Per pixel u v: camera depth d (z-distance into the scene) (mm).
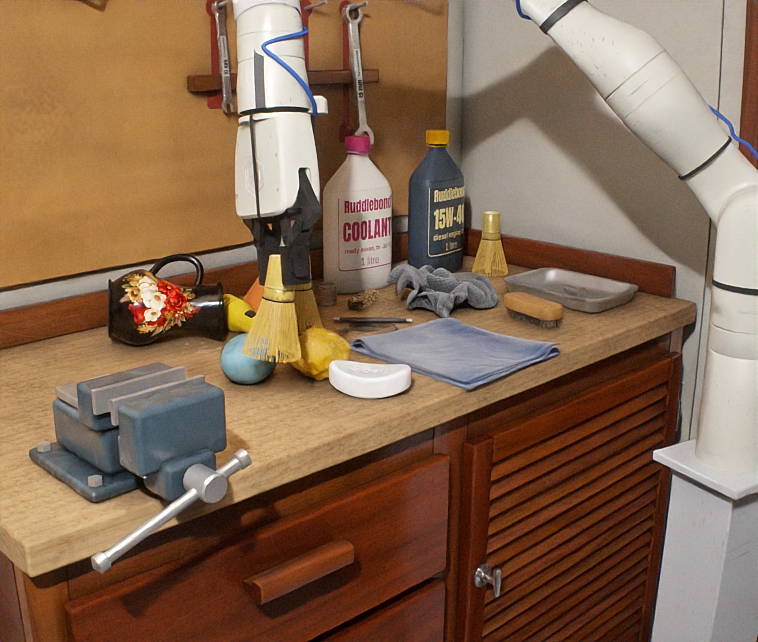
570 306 1461
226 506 916
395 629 1135
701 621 1172
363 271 1549
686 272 1564
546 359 1243
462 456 1192
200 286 1298
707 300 1545
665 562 1220
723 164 1104
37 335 1298
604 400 1367
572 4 1107
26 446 962
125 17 1297
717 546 1136
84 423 855
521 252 1730
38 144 1248
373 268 1560
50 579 815
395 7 1645
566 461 1328
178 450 818
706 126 1083
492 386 1171
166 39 1350
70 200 1298
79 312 1337
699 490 1154
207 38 1397
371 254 1551
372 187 1526
